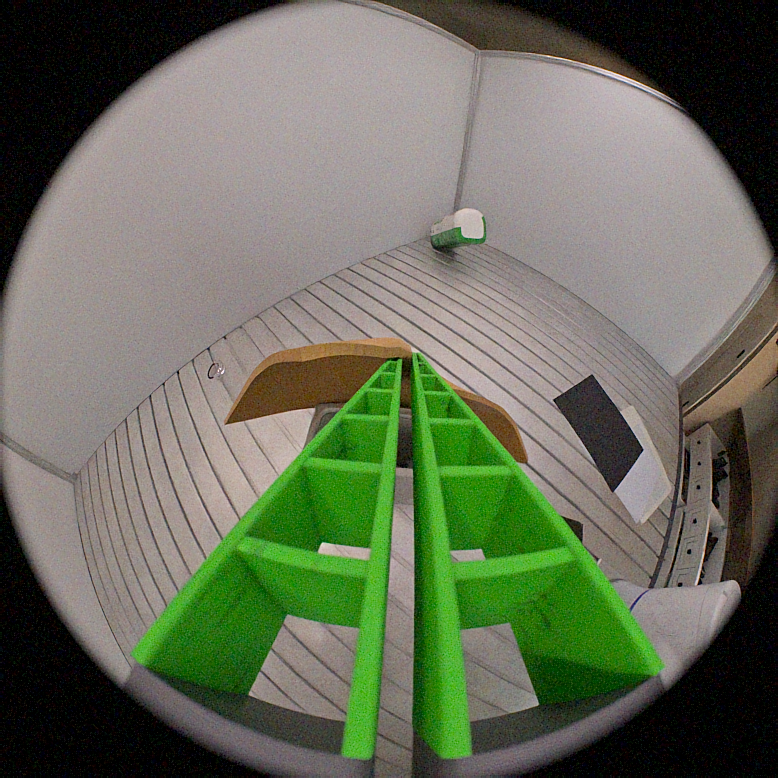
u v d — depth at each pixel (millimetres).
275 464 441
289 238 574
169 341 476
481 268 849
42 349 155
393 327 636
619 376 591
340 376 183
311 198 528
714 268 278
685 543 641
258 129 290
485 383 550
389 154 561
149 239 291
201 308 505
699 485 775
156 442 423
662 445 456
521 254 903
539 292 794
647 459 435
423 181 733
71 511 236
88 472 334
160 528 320
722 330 338
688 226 291
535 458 452
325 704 180
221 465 417
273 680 196
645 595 170
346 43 181
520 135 523
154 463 394
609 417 506
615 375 592
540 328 674
